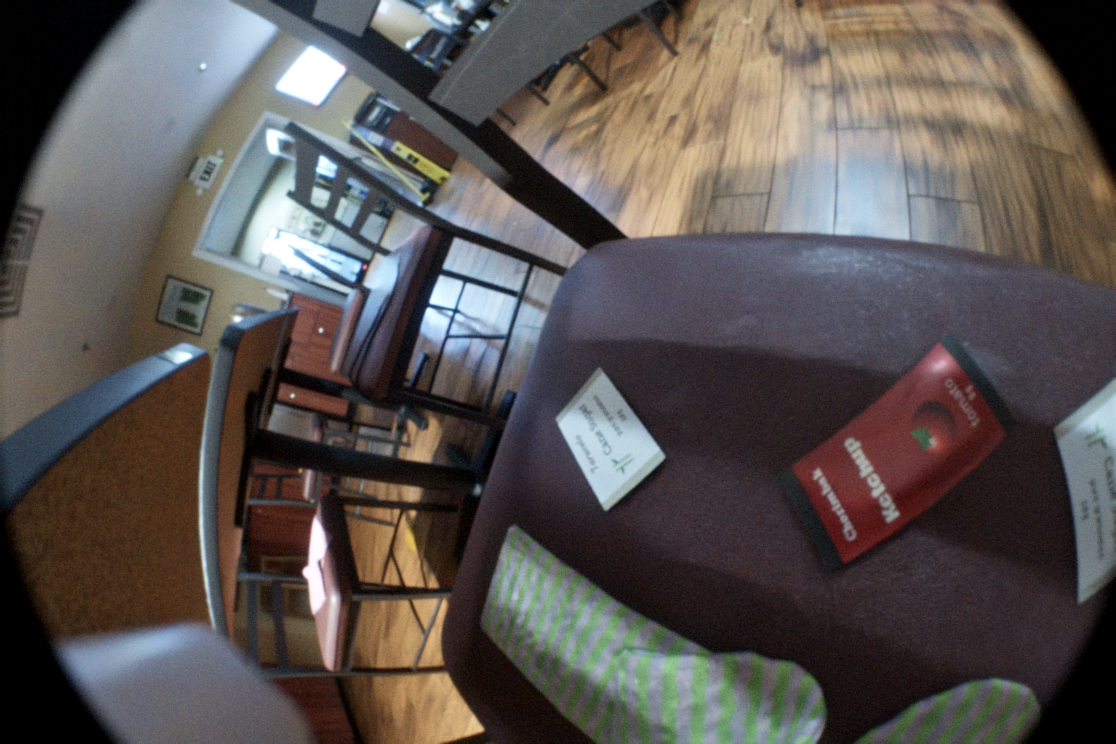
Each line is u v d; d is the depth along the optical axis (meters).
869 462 0.088
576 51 1.665
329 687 1.943
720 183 0.734
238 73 1.454
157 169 1.159
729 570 0.118
